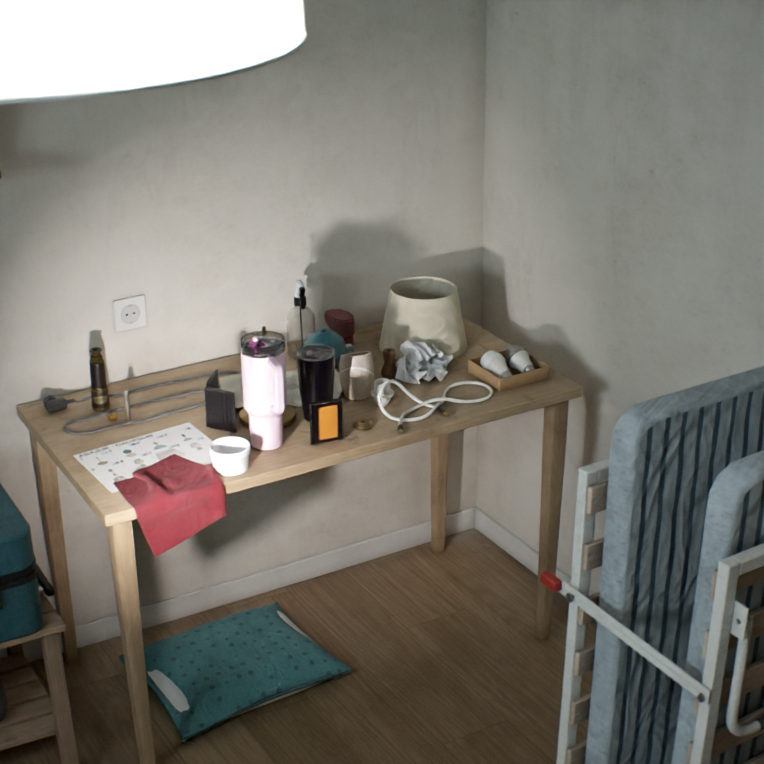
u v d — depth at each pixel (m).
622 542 2.386
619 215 3.454
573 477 3.879
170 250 3.522
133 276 3.496
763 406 2.441
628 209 3.418
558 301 3.759
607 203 3.484
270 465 3.159
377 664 3.743
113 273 3.464
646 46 3.217
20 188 3.257
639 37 3.230
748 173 3.026
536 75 3.612
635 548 2.396
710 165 3.127
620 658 2.484
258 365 3.119
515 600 4.016
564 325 3.760
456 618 3.938
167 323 3.593
